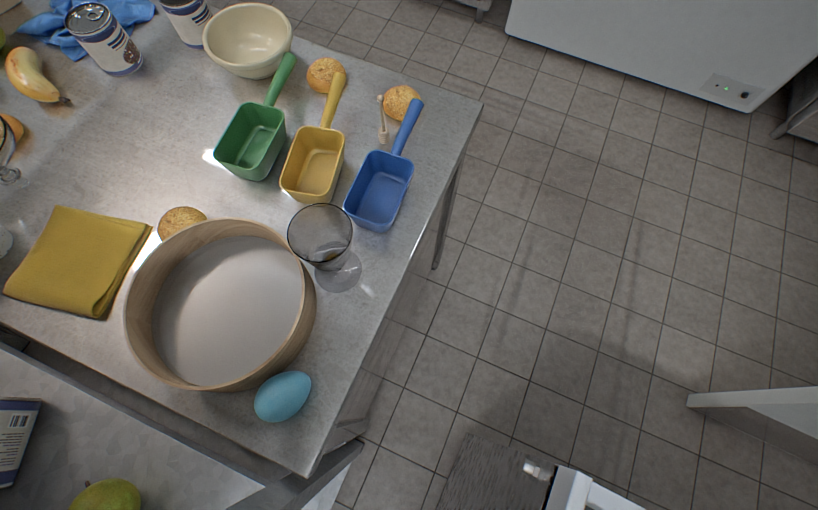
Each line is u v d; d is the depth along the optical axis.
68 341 0.601
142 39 0.822
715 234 1.675
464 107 0.779
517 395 1.424
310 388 0.561
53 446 0.514
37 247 0.644
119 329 0.609
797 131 1.671
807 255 1.651
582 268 1.605
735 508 1.313
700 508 1.311
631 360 1.478
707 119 1.894
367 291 0.640
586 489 0.475
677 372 1.467
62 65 0.792
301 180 0.707
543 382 1.442
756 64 1.654
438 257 1.435
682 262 1.625
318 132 0.695
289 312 0.604
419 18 2.088
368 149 0.738
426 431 1.374
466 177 1.745
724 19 1.562
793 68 1.611
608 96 1.930
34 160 0.712
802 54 1.557
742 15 1.527
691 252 1.643
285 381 0.538
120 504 0.449
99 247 0.646
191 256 0.632
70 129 0.738
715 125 1.883
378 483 1.314
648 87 1.957
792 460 1.370
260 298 0.632
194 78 0.788
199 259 0.632
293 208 0.690
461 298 1.548
